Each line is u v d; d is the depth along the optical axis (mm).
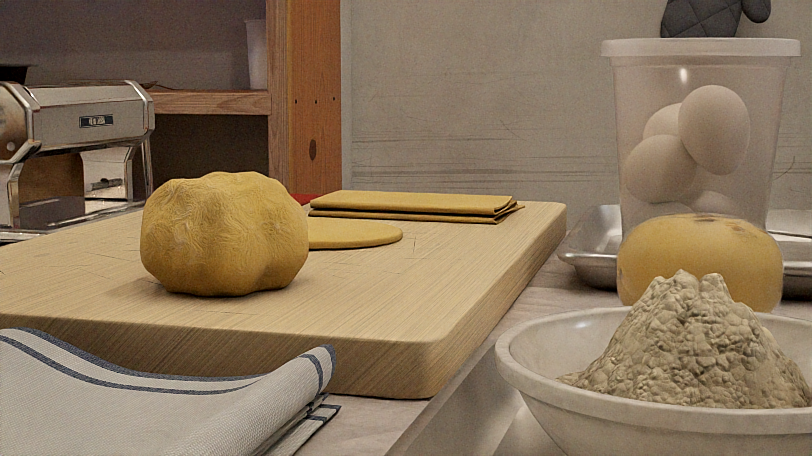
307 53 1915
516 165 2104
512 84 2083
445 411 341
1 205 791
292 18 1839
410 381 427
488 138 2111
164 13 2261
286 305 486
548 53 2056
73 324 463
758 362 301
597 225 808
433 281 540
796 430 265
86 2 2307
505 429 384
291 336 437
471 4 2083
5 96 772
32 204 919
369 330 439
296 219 514
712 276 311
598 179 2065
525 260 639
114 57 2307
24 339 430
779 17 1935
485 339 526
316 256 612
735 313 305
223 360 446
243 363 444
